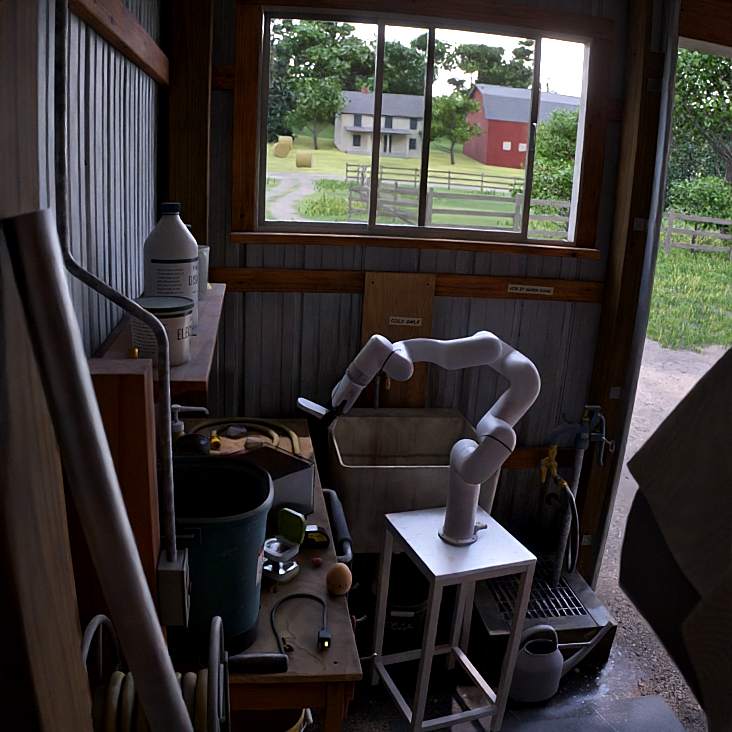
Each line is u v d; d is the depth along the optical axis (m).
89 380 0.442
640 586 0.449
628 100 2.563
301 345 2.881
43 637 0.499
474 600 2.791
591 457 2.979
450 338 2.921
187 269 1.573
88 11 1.134
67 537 1.045
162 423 1.112
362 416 2.816
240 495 1.536
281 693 1.402
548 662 2.440
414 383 2.909
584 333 2.965
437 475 2.387
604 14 2.521
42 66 1.013
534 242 2.779
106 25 1.276
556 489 3.212
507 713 2.422
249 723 1.880
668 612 0.416
